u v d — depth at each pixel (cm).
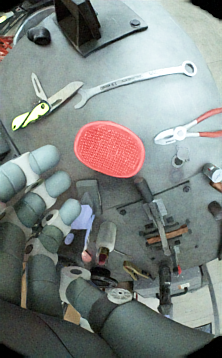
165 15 10.4
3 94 22.7
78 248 17.8
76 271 10.4
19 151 29.3
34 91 22.1
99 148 22.9
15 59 18.3
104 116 23.0
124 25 13.0
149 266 44.6
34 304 5.0
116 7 10.6
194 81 16.7
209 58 57.6
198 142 21.9
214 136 19.6
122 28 13.4
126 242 38.6
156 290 60.4
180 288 57.6
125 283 74.5
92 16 8.8
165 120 21.4
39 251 9.4
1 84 21.4
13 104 23.8
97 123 20.4
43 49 17.3
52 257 10.4
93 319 5.1
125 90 20.2
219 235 32.2
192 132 20.7
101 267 49.8
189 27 46.1
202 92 17.3
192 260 40.1
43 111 22.4
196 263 41.1
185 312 109.1
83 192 28.3
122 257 43.3
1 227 7.2
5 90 22.2
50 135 26.3
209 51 53.8
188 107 19.3
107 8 10.9
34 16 20.0
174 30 12.2
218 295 99.0
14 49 16.9
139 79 18.4
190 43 12.9
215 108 17.5
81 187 28.1
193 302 116.6
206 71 15.0
